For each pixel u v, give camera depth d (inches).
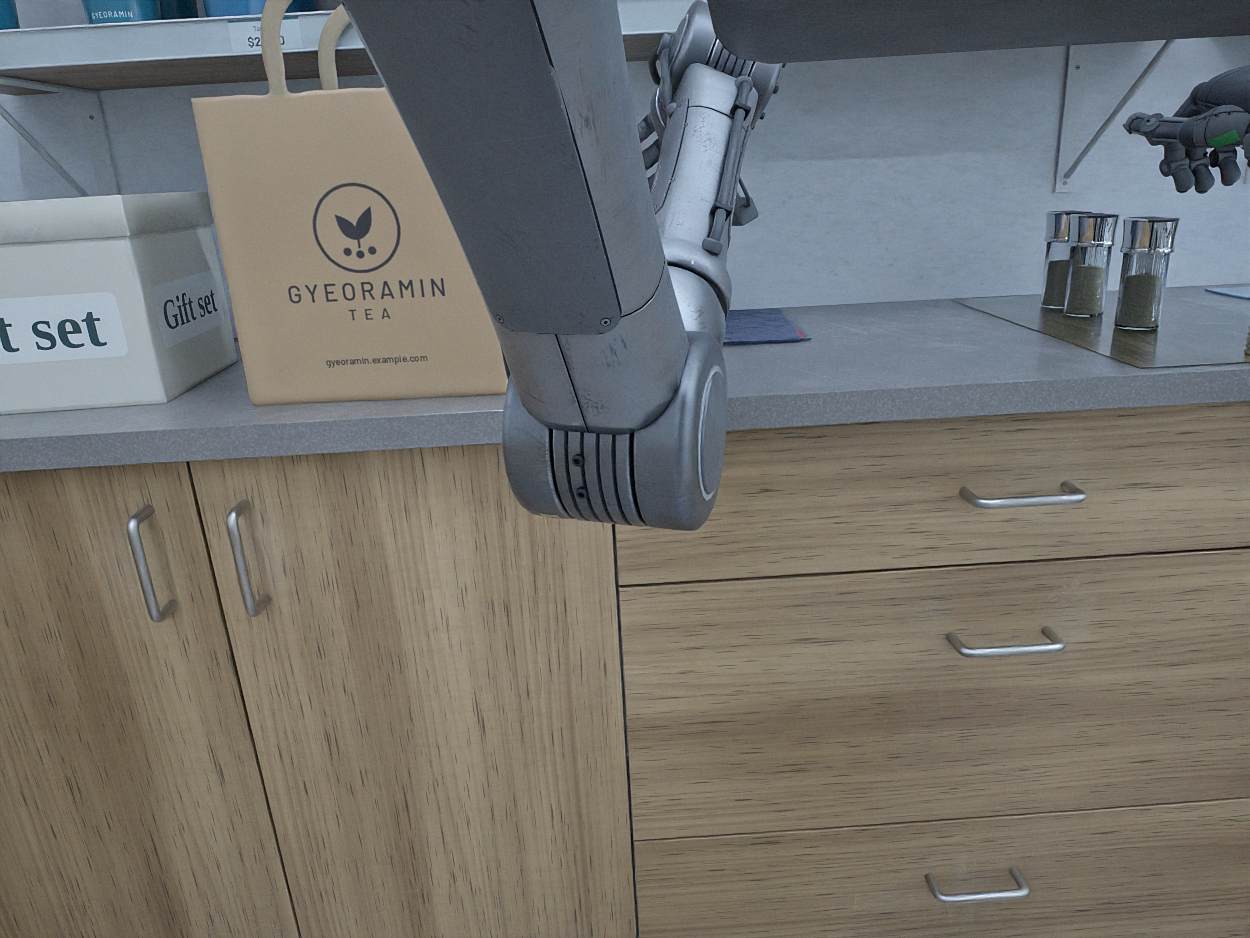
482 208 11.67
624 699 33.90
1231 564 31.97
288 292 28.79
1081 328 35.79
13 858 34.52
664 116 25.77
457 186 11.44
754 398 28.14
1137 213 44.13
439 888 35.77
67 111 40.73
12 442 27.74
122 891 35.26
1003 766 34.70
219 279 36.92
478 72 9.82
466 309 28.88
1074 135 42.55
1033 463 30.32
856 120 42.16
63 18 39.41
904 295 45.13
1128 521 31.22
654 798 34.60
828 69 41.34
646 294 13.31
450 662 32.16
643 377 14.35
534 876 35.73
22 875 34.82
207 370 34.99
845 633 32.35
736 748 33.93
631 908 36.50
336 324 29.13
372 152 27.25
